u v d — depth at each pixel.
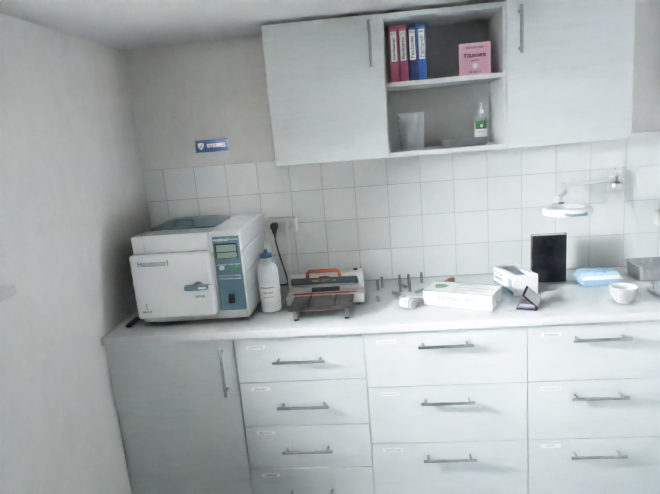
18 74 1.730
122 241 2.348
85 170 2.088
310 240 2.593
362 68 2.095
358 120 2.139
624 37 1.997
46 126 1.860
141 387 2.172
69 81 2.016
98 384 2.088
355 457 2.163
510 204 2.479
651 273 2.251
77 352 1.961
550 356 2.005
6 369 1.596
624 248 2.481
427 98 2.388
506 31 2.028
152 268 2.102
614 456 2.028
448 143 2.204
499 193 2.472
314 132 2.163
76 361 1.952
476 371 2.042
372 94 2.113
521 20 1.972
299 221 2.577
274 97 2.146
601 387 2.016
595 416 2.043
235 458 2.209
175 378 2.150
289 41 2.095
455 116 2.396
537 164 2.431
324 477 2.195
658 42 2.289
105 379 2.141
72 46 2.051
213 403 2.161
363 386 2.093
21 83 1.742
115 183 2.318
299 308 2.123
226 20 2.030
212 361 2.121
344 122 2.145
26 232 1.722
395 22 2.168
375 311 2.165
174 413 2.186
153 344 2.125
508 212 2.488
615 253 2.490
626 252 2.485
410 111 2.406
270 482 2.220
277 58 2.112
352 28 2.066
